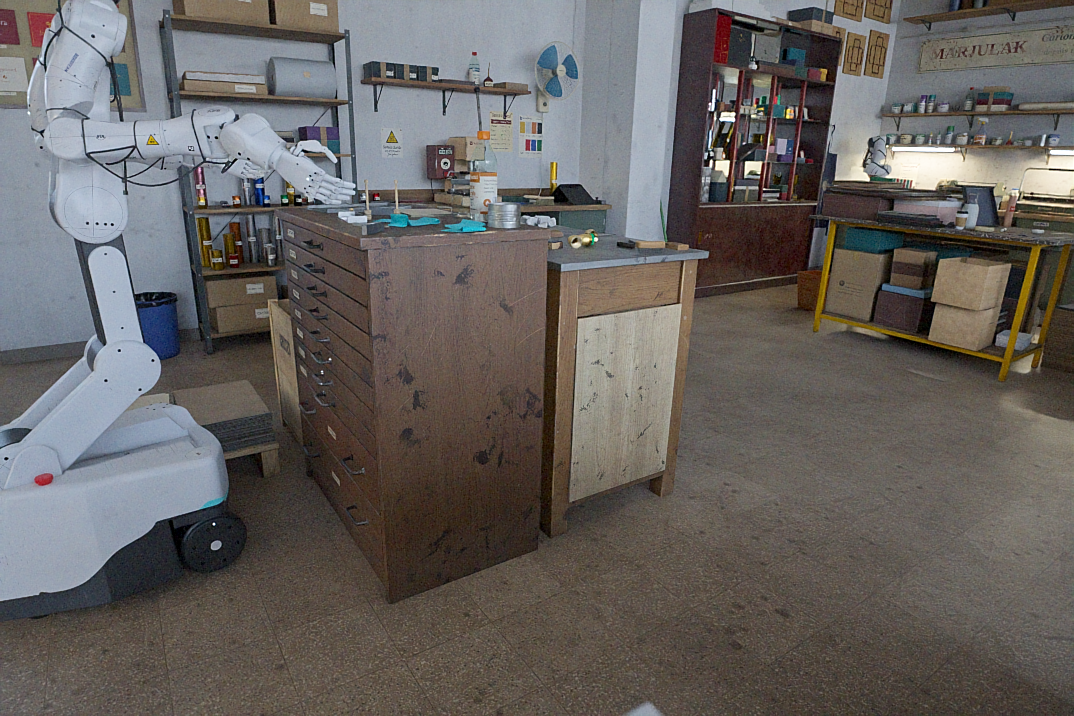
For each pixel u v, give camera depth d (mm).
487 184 1708
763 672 1499
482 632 1612
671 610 1707
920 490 2367
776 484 2395
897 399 3303
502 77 4712
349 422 1746
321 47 3963
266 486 2289
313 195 1443
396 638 1582
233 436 2276
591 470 2026
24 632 1544
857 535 2070
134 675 1434
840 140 6737
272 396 3136
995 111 5943
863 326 4278
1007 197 5895
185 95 3389
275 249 4151
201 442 1903
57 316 3570
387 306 1461
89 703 1351
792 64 5603
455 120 4601
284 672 1463
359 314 1519
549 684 1454
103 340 1633
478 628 1625
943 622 1669
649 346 2017
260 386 3266
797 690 1446
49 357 3598
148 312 3513
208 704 1366
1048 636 1615
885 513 2205
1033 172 5938
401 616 1660
